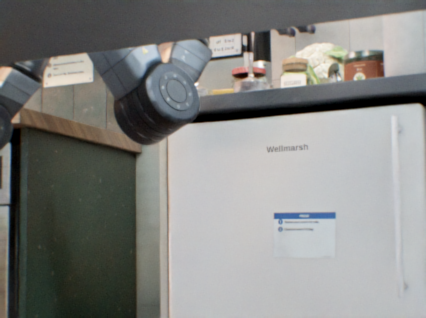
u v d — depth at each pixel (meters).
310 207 1.946
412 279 1.847
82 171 2.524
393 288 1.860
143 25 0.803
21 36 0.832
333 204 1.927
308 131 1.965
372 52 2.082
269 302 1.959
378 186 1.894
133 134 1.518
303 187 1.956
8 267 2.274
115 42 0.857
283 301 1.947
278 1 0.741
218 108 2.036
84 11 0.760
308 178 1.954
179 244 2.055
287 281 1.948
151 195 2.768
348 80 2.103
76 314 2.454
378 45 2.532
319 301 1.917
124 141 2.697
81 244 2.497
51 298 2.358
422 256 1.845
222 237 2.016
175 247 2.058
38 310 2.305
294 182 1.965
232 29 0.820
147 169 2.782
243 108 2.015
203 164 2.052
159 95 1.471
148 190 2.774
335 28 2.585
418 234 1.852
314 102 1.955
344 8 0.762
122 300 2.670
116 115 1.520
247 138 2.018
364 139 1.915
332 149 1.940
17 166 2.332
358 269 1.892
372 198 1.896
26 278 2.269
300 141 1.969
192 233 2.045
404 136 1.884
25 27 0.804
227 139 2.036
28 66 1.978
